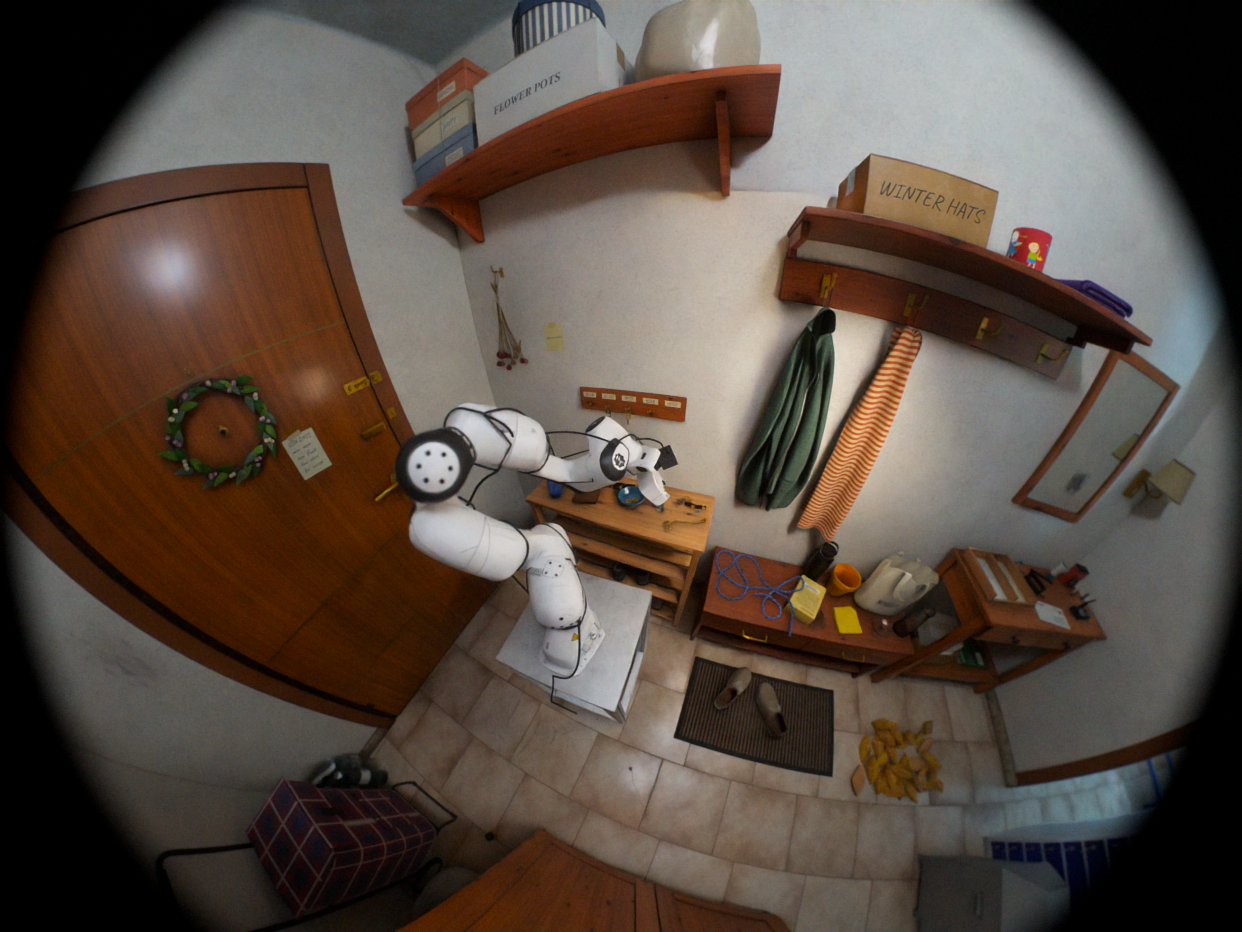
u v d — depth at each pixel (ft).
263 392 1.389
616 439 2.110
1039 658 1.480
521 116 1.157
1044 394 1.143
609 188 1.968
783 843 1.747
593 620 2.265
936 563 2.768
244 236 0.785
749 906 1.180
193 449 0.896
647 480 2.352
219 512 1.139
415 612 3.479
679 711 3.477
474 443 1.292
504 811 2.253
